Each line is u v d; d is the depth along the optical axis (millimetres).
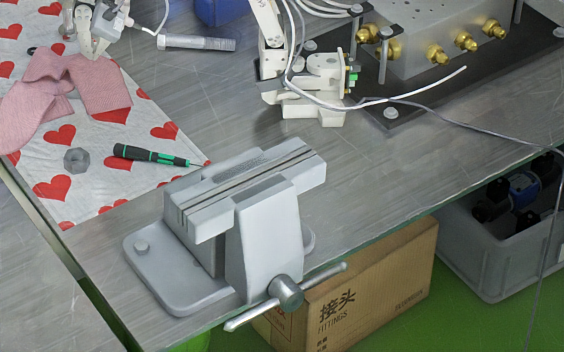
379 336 2099
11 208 1485
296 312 1977
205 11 1754
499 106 1595
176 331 1320
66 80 1674
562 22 1736
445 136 1553
